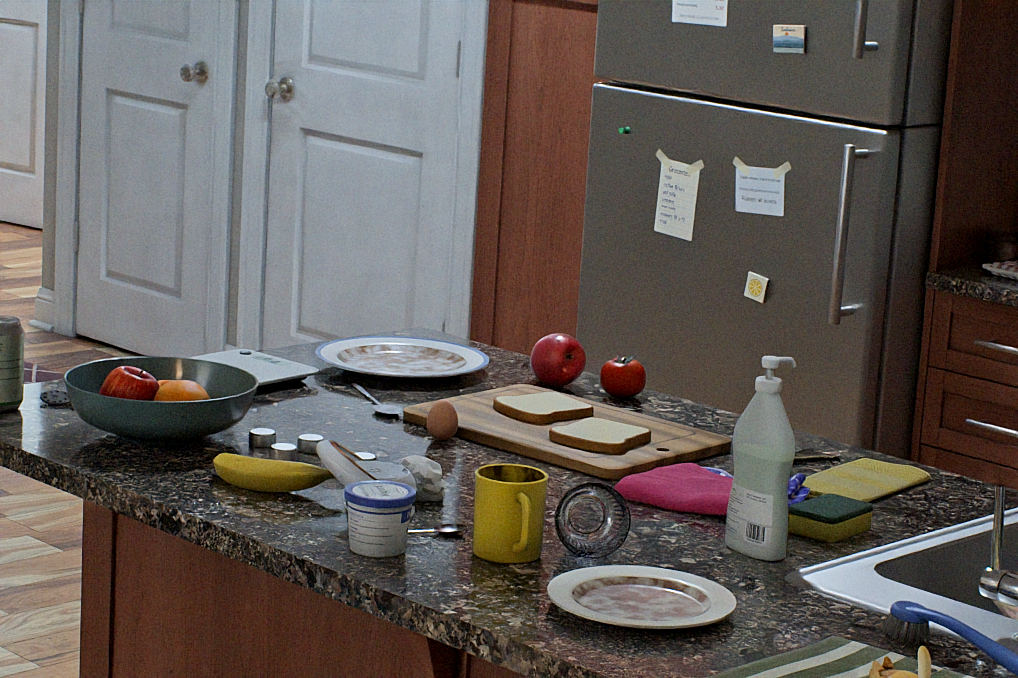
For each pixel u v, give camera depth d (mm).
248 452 3117
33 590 5356
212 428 3093
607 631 2521
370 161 6731
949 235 4721
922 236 4710
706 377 4941
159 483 2954
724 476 3104
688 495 2982
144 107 7423
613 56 5022
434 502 2946
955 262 4753
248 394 3124
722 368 4909
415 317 6670
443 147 6519
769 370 2780
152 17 7345
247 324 7162
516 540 2716
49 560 5568
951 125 4654
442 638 2552
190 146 7281
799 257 4740
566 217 5395
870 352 4661
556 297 5444
